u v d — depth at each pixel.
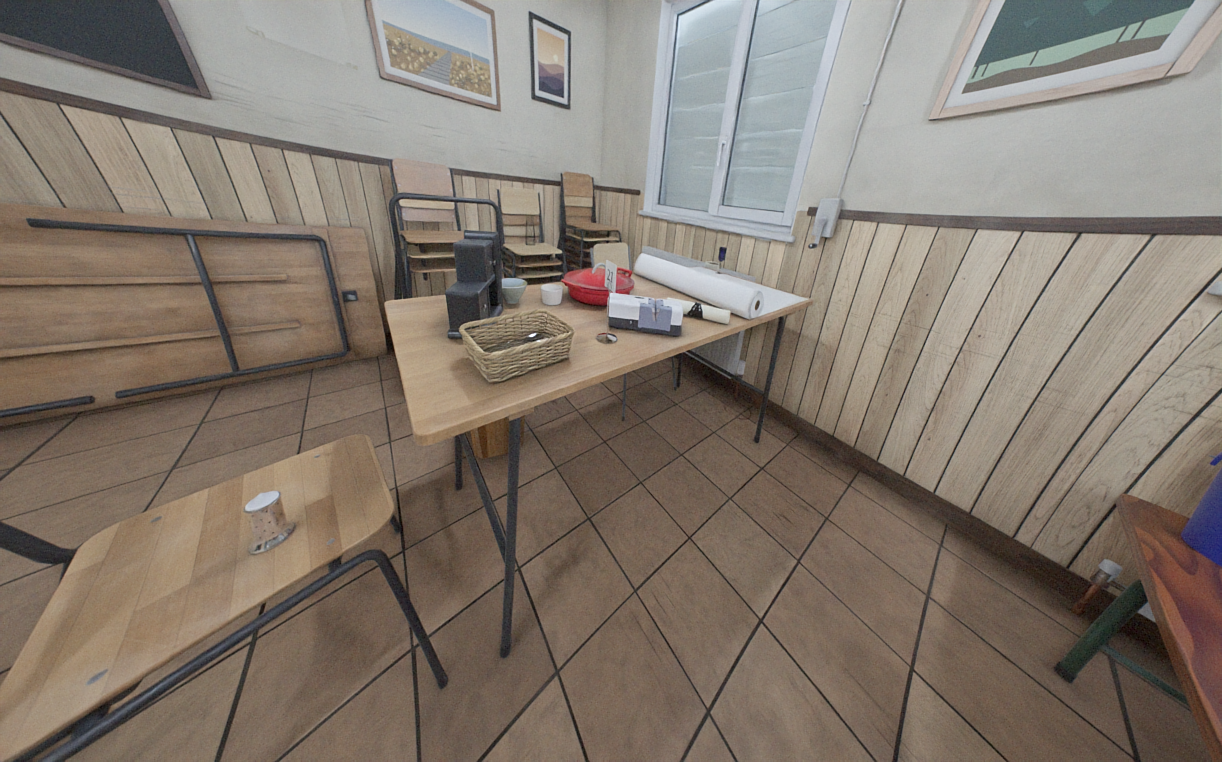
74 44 1.568
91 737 0.548
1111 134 1.155
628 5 2.605
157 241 1.744
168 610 0.632
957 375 1.430
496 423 1.519
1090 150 1.177
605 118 3.011
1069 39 1.180
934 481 1.538
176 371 1.821
